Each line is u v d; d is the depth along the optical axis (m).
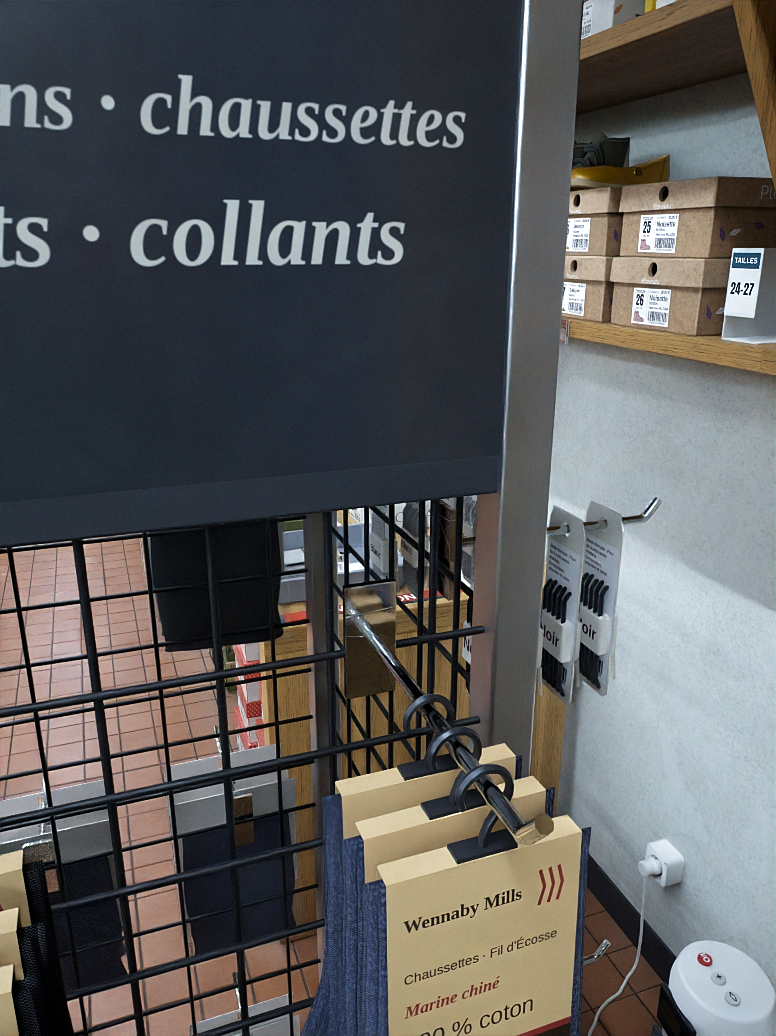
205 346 0.293
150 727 2.686
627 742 1.799
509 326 0.331
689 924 1.666
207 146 0.274
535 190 0.316
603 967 1.799
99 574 3.927
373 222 0.301
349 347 0.312
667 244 1.097
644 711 1.727
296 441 0.316
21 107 0.252
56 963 0.278
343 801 0.293
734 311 1.002
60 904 0.353
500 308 0.329
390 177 0.298
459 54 0.293
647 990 1.744
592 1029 1.652
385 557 0.640
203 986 1.752
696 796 1.599
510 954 0.278
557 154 0.314
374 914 0.257
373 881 0.259
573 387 1.842
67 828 0.754
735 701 1.467
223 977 1.773
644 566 1.671
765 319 1.042
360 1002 0.275
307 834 1.782
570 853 0.276
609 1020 1.677
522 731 0.399
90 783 0.818
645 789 1.756
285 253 0.293
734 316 1.024
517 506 0.358
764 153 1.272
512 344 0.333
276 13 0.269
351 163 0.292
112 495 0.299
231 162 0.278
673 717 1.638
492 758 0.314
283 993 1.735
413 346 0.321
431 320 0.321
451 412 0.336
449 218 0.311
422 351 0.323
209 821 0.805
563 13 0.298
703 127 1.385
